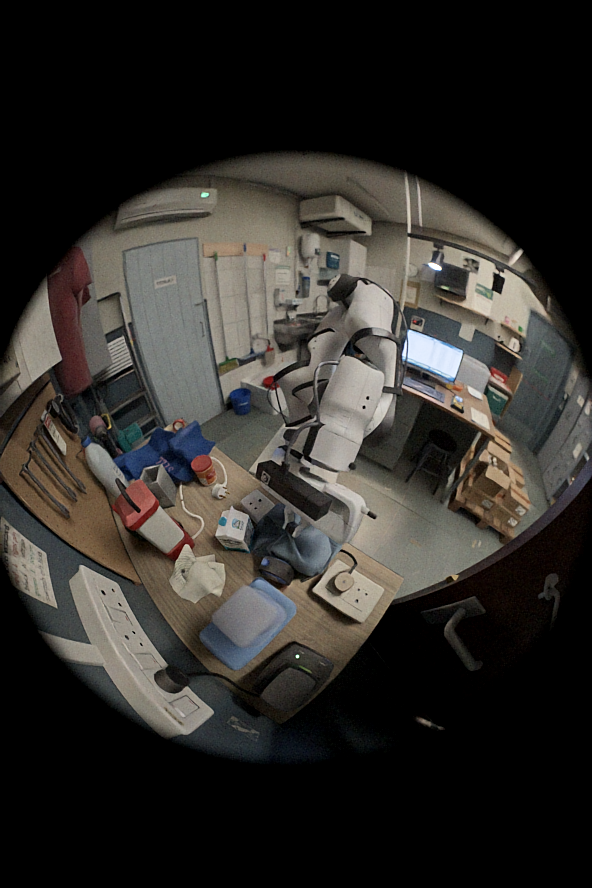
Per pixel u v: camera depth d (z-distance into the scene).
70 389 0.441
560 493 1.049
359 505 0.292
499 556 0.156
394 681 0.519
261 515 0.477
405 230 1.414
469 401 1.162
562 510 0.068
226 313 1.679
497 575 0.149
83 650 0.055
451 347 0.996
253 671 0.254
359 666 0.718
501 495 1.148
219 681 0.226
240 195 0.748
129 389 1.333
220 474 0.609
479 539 1.177
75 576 0.131
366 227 1.427
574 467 0.760
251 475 0.607
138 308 1.015
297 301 2.098
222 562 0.425
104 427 0.453
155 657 0.133
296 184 0.752
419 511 1.427
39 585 0.061
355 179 0.529
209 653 0.272
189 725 0.052
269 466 0.315
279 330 2.206
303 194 0.994
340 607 0.327
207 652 0.273
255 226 1.159
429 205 0.575
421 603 0.310
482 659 0.133
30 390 0.156
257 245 1.345
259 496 0.514
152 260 0.816
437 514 1.393
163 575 0.385
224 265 1.308
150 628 0.230
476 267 1.159
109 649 0.085
